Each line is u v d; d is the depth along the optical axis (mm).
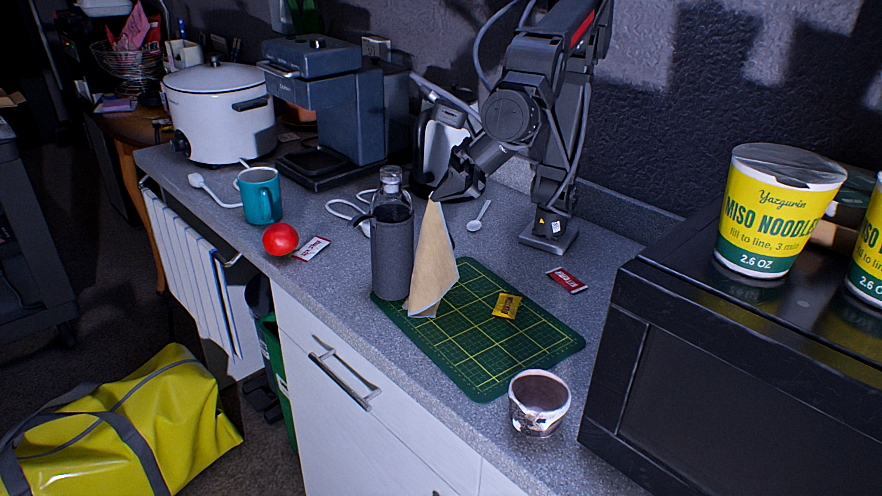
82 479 1318
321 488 1339
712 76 905
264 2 1829
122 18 2392
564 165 974
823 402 433
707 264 538
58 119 3846
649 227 1067
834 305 486
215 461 1674
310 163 1299
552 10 787
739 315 473
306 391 1168
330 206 1189
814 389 434
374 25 1470
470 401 733
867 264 481
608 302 928
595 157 1122
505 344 827
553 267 1014
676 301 497
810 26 784
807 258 553
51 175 3337
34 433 1393
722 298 497
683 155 988
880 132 769
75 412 1358
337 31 1597
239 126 1299
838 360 428
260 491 1594
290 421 1616
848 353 436
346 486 1200
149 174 1370
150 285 2422
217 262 1178
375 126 1270
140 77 2250
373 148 1293
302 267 989
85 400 1475
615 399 594
